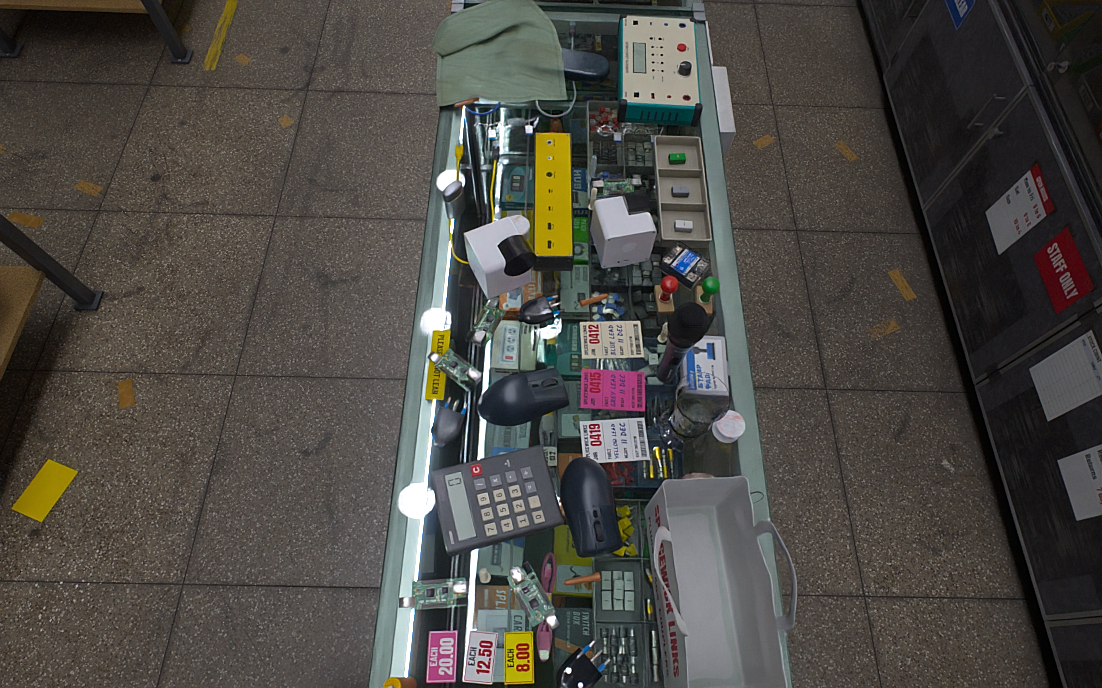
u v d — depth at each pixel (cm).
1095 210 150.6
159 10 231.3
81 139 230.7
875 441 188.3
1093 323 148.3
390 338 199.0
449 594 77.3
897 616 167.3
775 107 246.6
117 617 162.5
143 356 194.2
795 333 203.4
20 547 169.3
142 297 203.1
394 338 199.0
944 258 204.2
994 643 165.0
